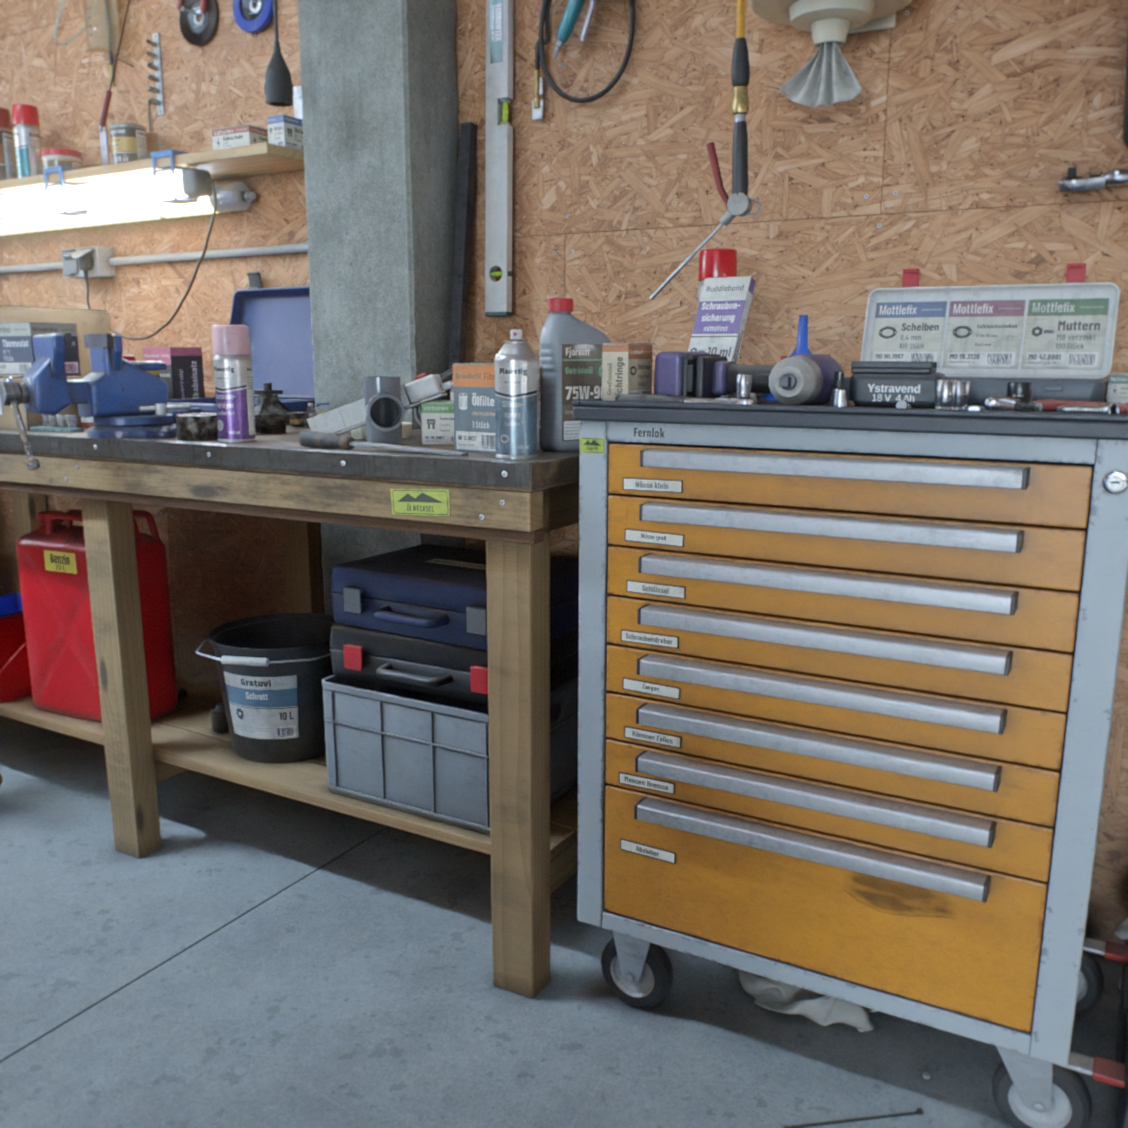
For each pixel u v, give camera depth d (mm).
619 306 2055
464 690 1792
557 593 1805
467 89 2137
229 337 1774
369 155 2072
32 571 2327
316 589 2541
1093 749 1203
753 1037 1593
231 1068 1522
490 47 2058
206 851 2192
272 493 1718
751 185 1882
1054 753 1227
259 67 2397
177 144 2569
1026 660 1225
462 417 1622
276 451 1688
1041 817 1248
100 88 2670
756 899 1462
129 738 2103
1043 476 1180
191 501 1834
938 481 1208
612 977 1671
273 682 2040
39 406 1824
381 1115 1428
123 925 1905
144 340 2755
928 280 1762
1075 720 1207
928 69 1702
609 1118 1423
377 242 2100
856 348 1842
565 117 2040
